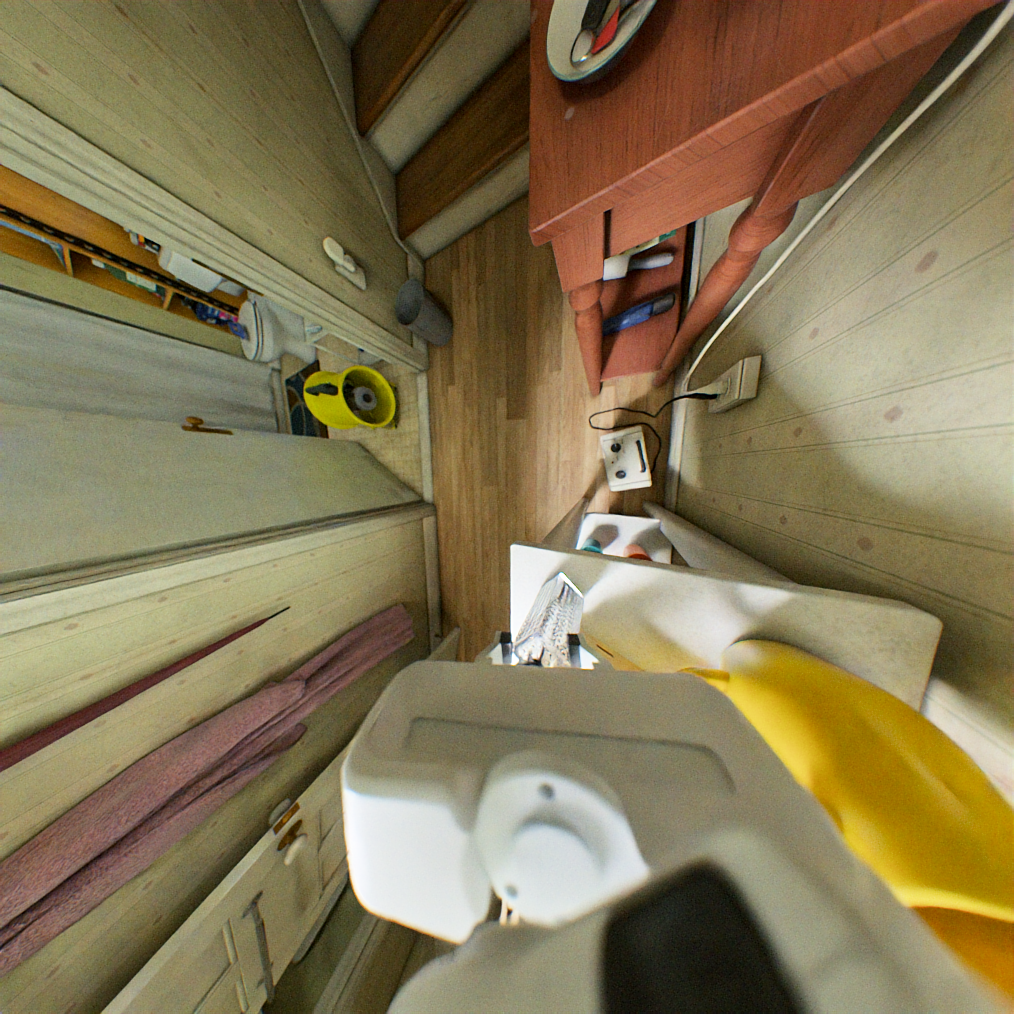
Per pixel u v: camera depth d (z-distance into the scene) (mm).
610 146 207
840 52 144
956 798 97
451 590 1486
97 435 801
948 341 167
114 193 487
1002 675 138
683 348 542
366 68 845
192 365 1870
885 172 212
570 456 1003
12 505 540
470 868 78
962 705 153
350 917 1413
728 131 176
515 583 316
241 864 594
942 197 174
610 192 214
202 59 577
